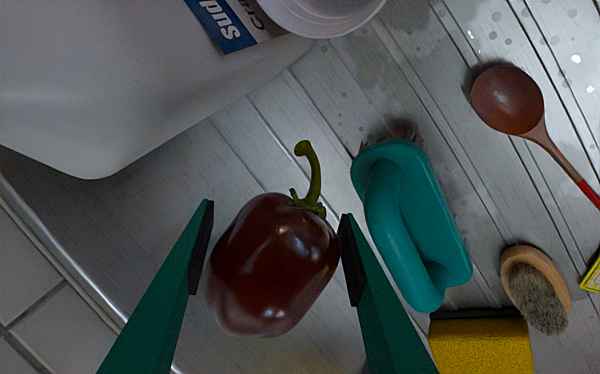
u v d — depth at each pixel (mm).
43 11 109
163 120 141
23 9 107
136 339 65
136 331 67
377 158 273
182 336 252
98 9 116
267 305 94
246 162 379
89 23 114
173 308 73
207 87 158
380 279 91
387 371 70
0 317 193
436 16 248
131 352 62
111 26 117
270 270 94
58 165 145
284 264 95
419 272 244
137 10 127
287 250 95
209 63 154
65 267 225
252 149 368
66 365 208
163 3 140
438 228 282
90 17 114
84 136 130
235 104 349
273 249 95
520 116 247
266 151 362
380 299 85
